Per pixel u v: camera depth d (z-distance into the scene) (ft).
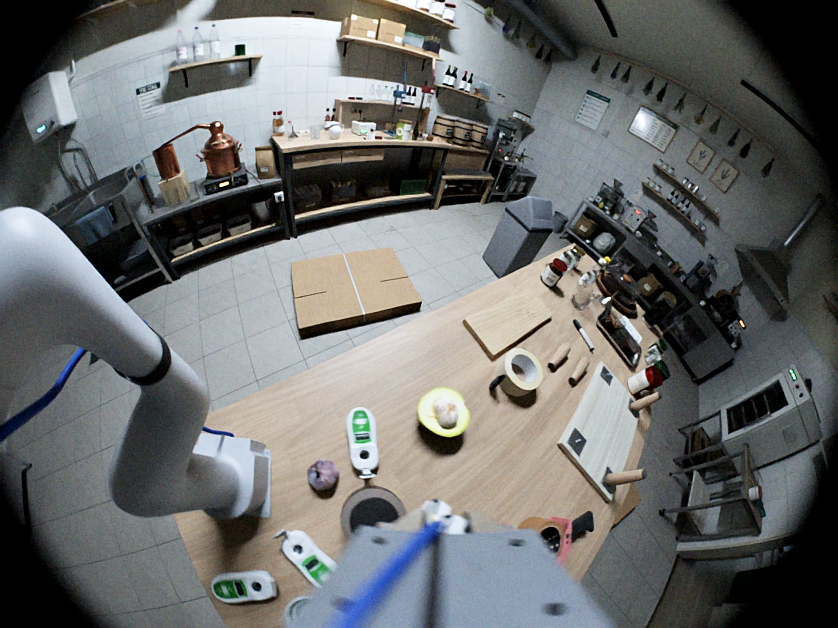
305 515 0.988
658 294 8.412
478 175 9.417
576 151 9.310
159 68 1.920
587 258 3.754
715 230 4.973
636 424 1.642
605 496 1.205
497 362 1.913
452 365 1.819
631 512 3.102
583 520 1.026
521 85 8.122
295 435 1.272
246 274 5.449
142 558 1.159
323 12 3.088
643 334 2.720
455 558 0.240
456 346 1.939
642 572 2.015
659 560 2.093
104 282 0.251
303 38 3.496
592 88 6.758
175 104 2.875
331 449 1.273
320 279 5.382
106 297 0.244
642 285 8.215
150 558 1.245
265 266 5.749
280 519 0.934
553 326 2.338
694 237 5.985
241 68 3.293
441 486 1.245
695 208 5.495
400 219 8.388
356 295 5.288
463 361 1.860
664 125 5.036
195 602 1.127
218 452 0.894
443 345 1.921
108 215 2.374
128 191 2.640
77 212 1.983
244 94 3.898
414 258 7.055
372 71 5.281
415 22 4.291
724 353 4.868
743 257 4.062
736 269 4.497
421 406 1.406
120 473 0.282
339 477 1.178
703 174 4.562
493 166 12.215
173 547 1.593
